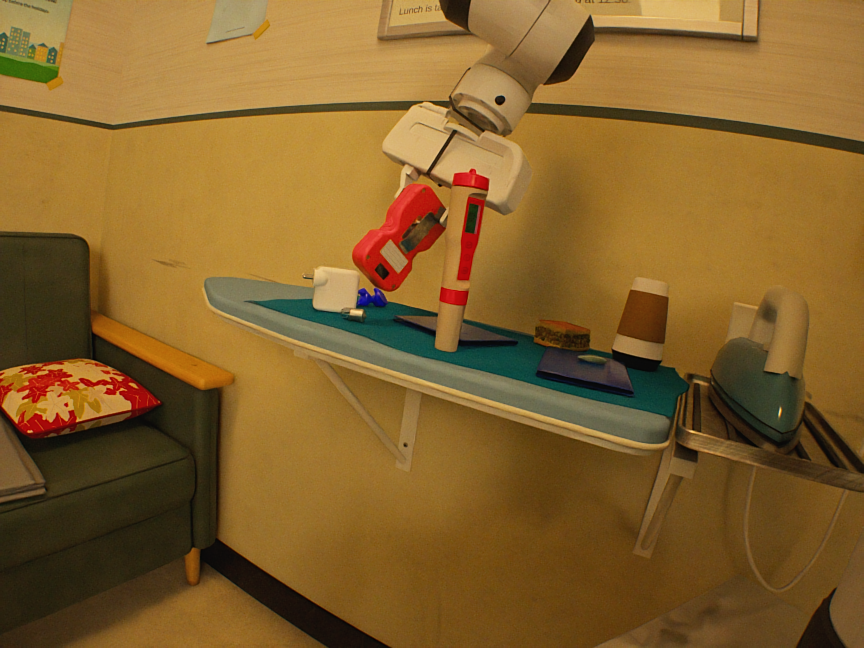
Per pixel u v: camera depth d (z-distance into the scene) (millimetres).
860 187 528
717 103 617
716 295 643
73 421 920
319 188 981
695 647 339
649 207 681
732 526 641
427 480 901
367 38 901
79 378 1016
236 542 1206
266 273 1070
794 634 345
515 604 827
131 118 1344
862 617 155
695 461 403
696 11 605
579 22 478
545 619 799
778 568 605
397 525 943
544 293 772
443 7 505
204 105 1157
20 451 818
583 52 500
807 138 558
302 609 1087
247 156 1082
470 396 460
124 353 1216
